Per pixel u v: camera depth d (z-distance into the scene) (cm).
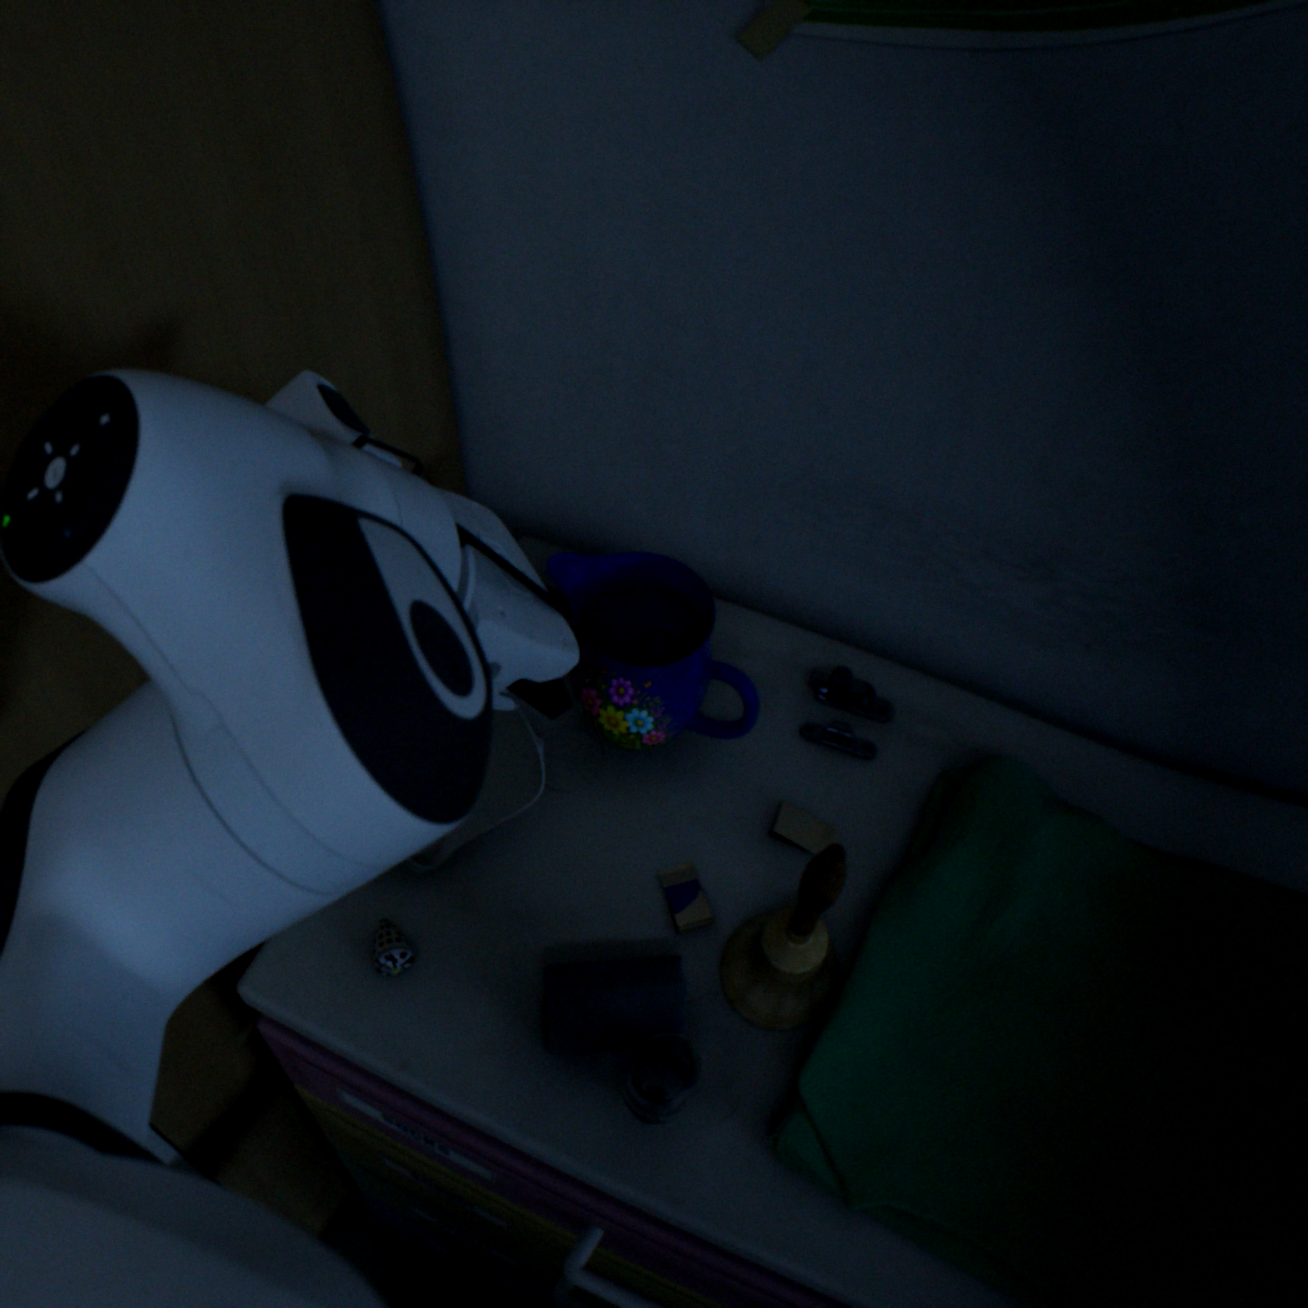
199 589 32.4
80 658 58.6
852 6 41.3
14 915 37.1
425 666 31.7
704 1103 59.7
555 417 79.6
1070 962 52.3
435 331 77.5
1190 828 54.9
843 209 50.7
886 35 41.2
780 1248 52.5
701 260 60.6
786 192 52.6
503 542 52.7
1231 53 34.6
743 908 65.8
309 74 56.6
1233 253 38.5
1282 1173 43.2
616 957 67.4
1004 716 64.9
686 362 67.5
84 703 60.2
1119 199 39.5
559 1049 61.9
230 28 50.7
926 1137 51.5
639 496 80.0
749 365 64.0
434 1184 86.1
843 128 46.9
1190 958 49.5
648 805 72.6
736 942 63.8
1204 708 54.5
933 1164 50.5
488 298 74.8
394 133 65.1
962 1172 49.4
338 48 57.8
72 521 33.4
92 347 51.5
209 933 36.0
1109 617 55.3
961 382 52.9
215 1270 16.5
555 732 78.4
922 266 49.5
